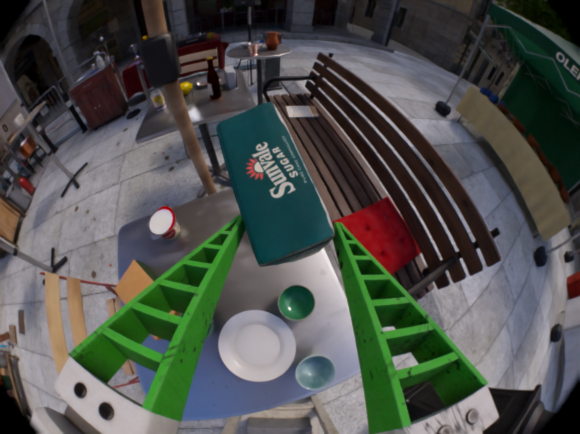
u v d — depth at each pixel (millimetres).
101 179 1423
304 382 299
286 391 313
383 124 827
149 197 1358
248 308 407
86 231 1137
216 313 394
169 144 1670
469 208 516
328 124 1240
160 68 314
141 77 322
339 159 1048
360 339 52
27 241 888
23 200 982
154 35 241
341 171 1024
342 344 375
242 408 280
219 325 380
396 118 751
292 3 3154
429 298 1018
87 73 1256
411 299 54
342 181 968
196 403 270
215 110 769
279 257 85
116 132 1811
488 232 447
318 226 87
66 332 656
